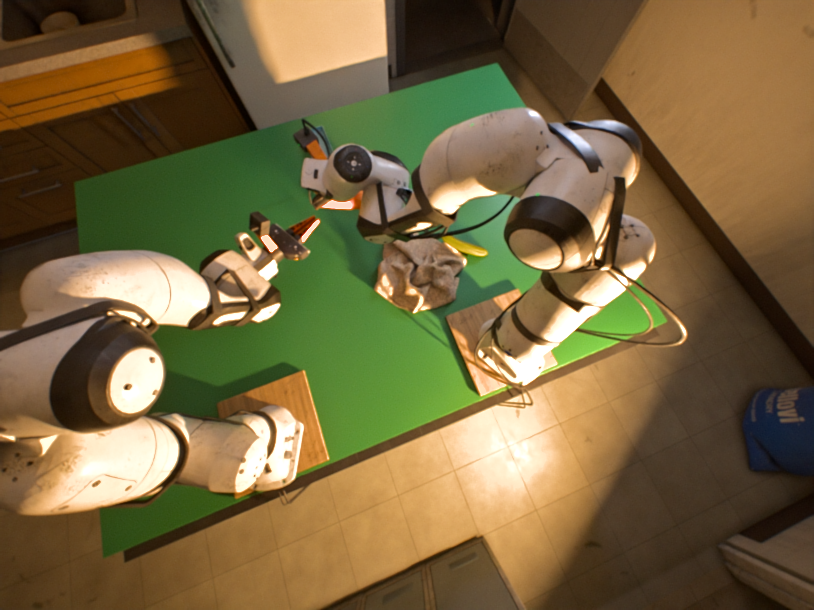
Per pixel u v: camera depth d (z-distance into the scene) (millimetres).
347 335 997
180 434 453
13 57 1116
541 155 370
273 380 953
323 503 1486
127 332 328
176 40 1238
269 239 748
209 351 979
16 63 1107
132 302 378
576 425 1600
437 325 1009
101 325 318
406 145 1231
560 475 1529
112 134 1468
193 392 941
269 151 1217
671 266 1876
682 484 1521
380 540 1442
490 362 954
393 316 1017
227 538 1441
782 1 1332
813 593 1103
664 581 1402
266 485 848
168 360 969
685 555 1432
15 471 300
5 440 299
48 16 1351
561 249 342
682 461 1552
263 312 666
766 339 1744
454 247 1048
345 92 1515
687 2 1630
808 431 1356
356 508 1481
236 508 852
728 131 1655
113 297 356
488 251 1091
